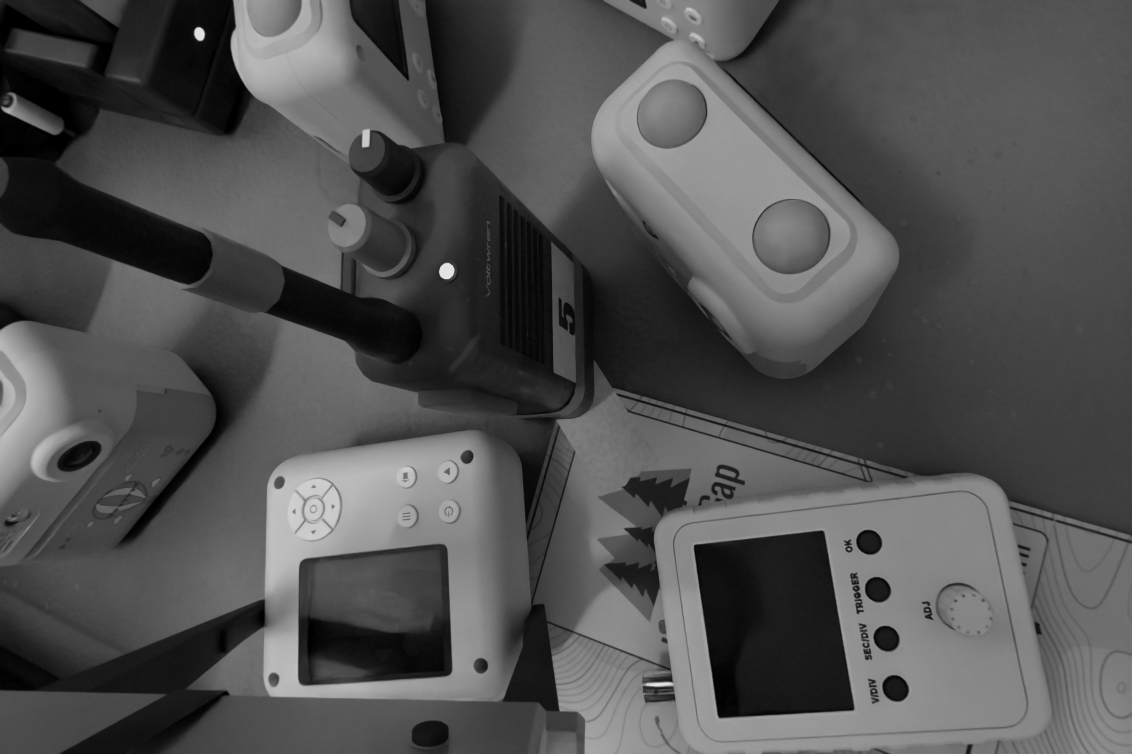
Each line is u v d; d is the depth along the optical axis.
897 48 0.270
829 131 0.273
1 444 0.243
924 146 0.264
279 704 0.137
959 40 0.265
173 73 0.302
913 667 0.223
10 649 0.336
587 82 0.299
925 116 0.265
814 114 0.275
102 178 0.355
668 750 0.258
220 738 0.124
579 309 0.262
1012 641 0.217
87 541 0.299
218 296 0.123
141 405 0.276
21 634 0.334
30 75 0.330
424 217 0.182
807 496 0.237
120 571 0.325
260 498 0.312
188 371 0.313
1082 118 0.252
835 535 0.233
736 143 0.191
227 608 0.309
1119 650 0.229
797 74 0.278
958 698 0.219
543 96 0.303
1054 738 0.231
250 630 0.249
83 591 0.328
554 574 0.276
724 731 0.234
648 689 0.247
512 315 0.200
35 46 0.300
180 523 0.320
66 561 0.333
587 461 0.277
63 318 0.351
